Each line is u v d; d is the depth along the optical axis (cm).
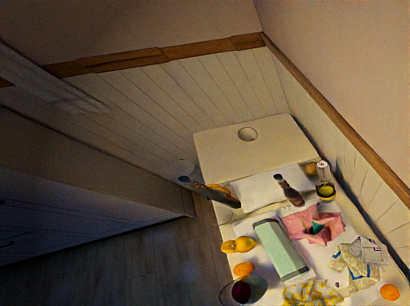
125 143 93.3
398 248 57.8
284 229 58.7
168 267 118.9
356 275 50.8
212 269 117.9
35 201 73.9
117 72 67.0
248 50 73.7
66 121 76.0
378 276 50.8
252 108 98.2
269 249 49.9
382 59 23.6
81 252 124.6
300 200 57.6
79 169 78.1
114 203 90.5
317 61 41.1
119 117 81.1
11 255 102.6
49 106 69.7
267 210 63.8
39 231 91.4
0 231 82.7
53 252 121.5
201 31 64.3
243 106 95.5
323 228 56.9
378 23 21.3
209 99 86.6
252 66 79.5
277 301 49.8
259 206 59.8
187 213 128.4
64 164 73.8
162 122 89.4
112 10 54.0
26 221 82.5
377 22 21.4
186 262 120.3
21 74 58.3
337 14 26.9
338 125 47.2
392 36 20.6
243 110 97.6
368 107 32.3
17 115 68.1
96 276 116.8
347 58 30.4
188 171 105.2
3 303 109.9
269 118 88.5
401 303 49.3
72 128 79.2
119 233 126.5
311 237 49.8
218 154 77.2
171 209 116.0
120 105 77.0
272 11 50.1
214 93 84.8
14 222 80.7
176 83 76.2
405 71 21.4
